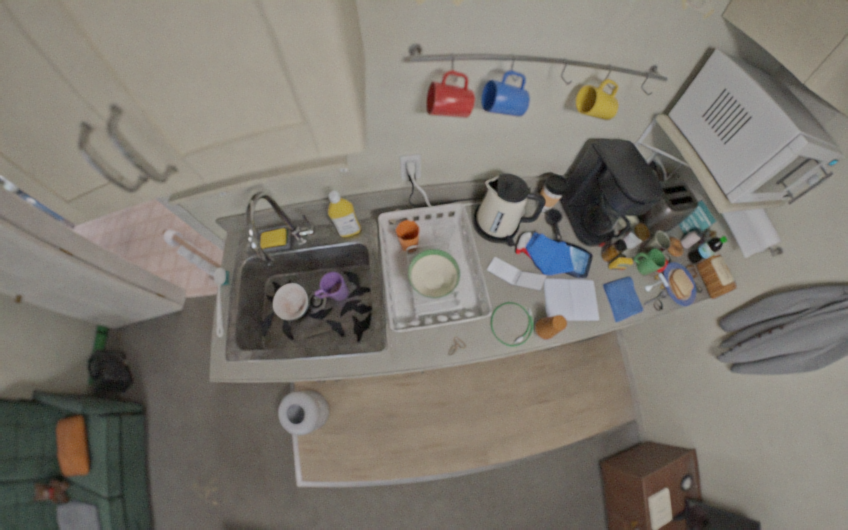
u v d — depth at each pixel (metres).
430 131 0.753
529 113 0.716
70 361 1.292
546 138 0.814
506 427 1.463
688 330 1.060
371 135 0.738
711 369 0.898
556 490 1.268
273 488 1.291
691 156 0.585
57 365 1.161
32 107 0.152
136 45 0.171
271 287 1.092
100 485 0.835
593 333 0.823
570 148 0.863
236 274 0.933
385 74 0.569
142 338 1.673
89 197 0.319
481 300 0.839
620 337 1.623
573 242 0.969
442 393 1.566
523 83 0.535
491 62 0.562
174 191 0.377
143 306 1.531
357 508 1.264
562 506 1.218
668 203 0.823
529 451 1.390
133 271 1.338
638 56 0.519
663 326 1.240
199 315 1.772
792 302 0.500
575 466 1.323
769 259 0.623
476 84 0.619
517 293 0.891
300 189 0.898
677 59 0.504
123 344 1.640
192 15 0.172
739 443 0.666
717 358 0.799
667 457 0.969
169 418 1.428
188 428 1.413
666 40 0.460
